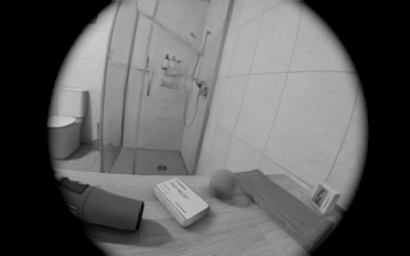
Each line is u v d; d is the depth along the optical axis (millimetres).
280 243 220
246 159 795
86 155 1626
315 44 471
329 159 406
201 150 1480
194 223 234
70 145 1511
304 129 501
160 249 176
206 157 1334
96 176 281
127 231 188
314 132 464
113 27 925
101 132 1121
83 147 1779
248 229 242
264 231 243
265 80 722
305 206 321
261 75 754
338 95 396
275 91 652
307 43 504
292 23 571
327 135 421
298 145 517
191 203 252
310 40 490
